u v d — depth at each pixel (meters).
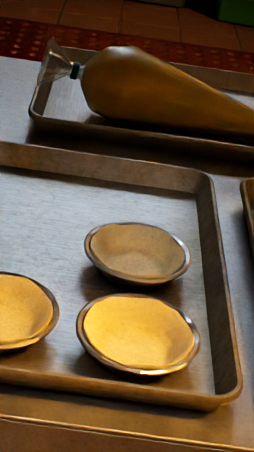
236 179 0.812
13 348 0.523
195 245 0.684
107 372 0.530
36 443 0.501
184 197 0.757
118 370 0.518
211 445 0.492
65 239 0.665
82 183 0.754
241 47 2.004
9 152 0.760
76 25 1.972
